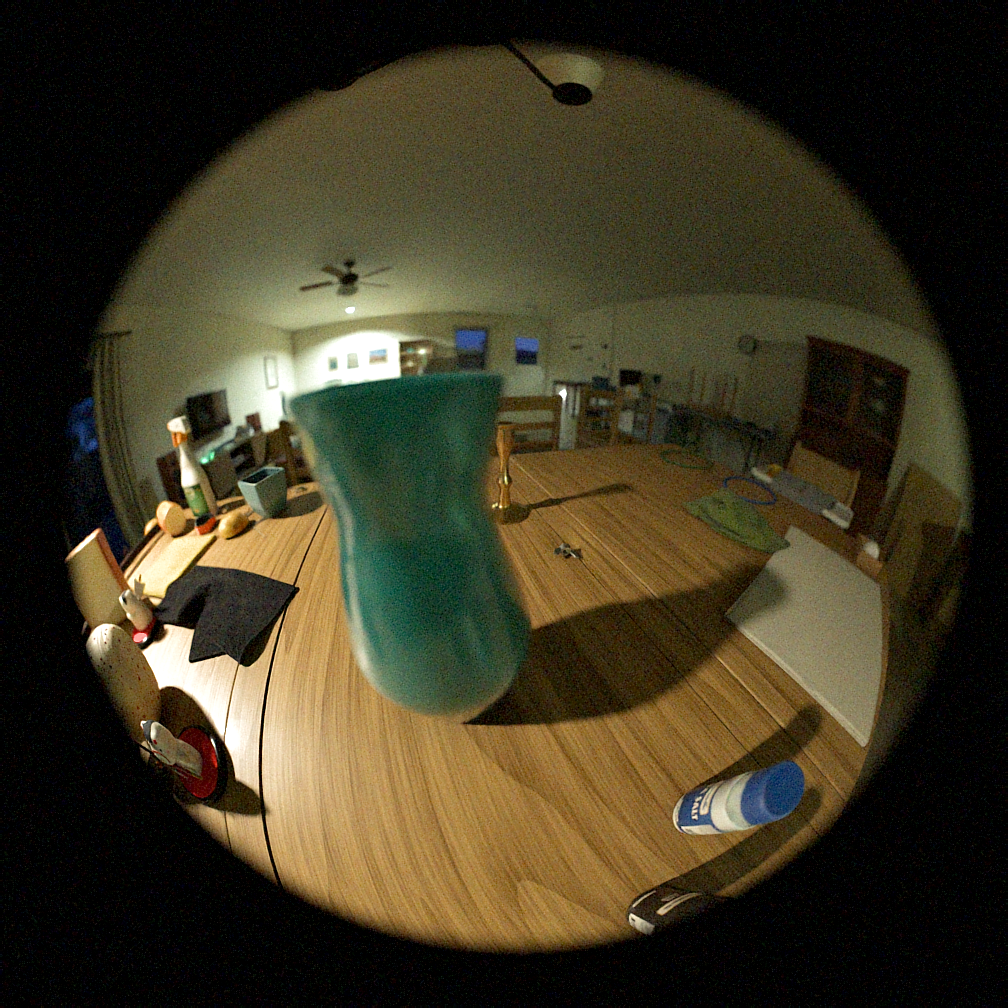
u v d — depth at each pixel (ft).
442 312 17.620
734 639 0.711
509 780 0.404
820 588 0.775
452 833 0.258
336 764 0.350
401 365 18.086
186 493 1.041
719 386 9.093
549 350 22.168
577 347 18.020
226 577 0.764
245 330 7.629
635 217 4.152
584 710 0.581
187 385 4.312
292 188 1.489
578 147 1.935
